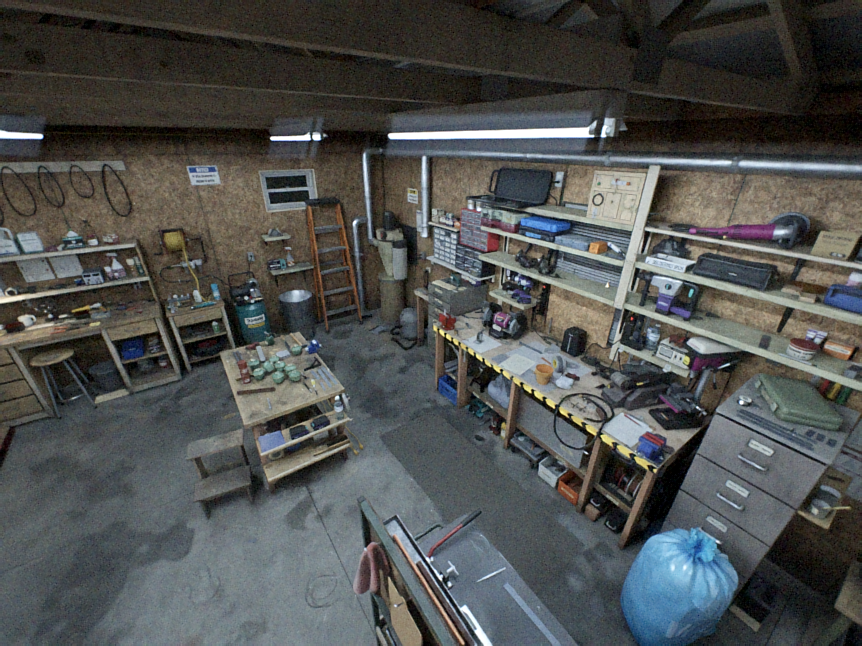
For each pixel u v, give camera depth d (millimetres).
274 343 3564
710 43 1773
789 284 2061
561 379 2899
